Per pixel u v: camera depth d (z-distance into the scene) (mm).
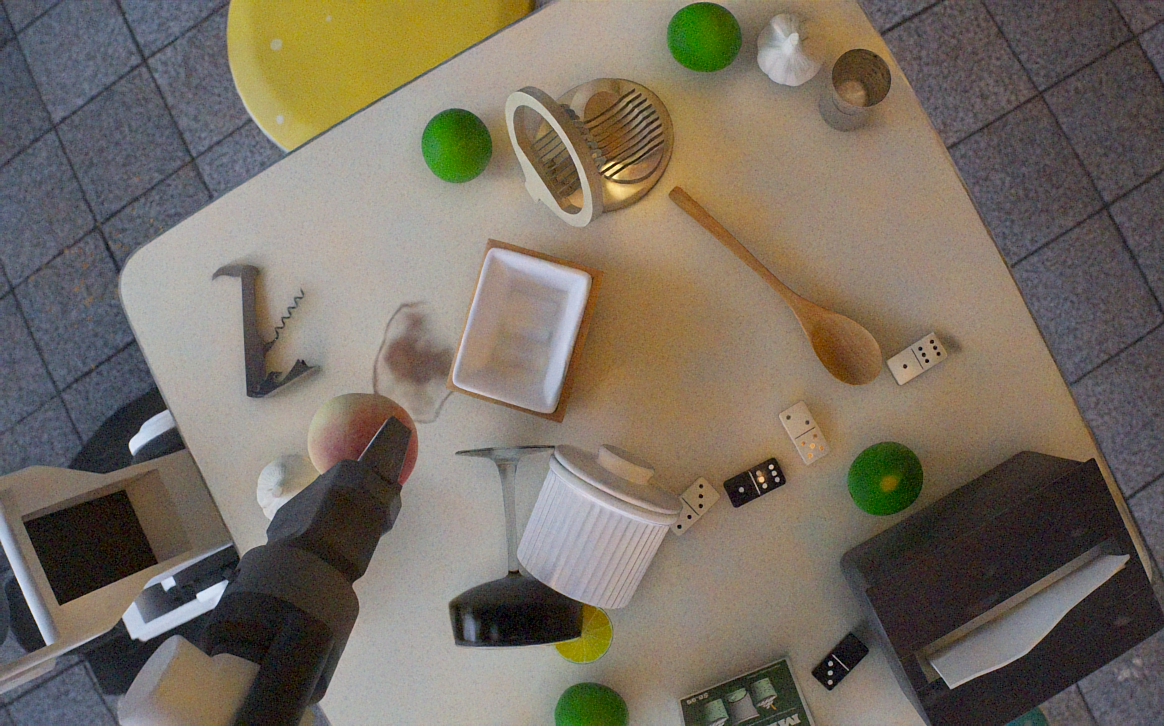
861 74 839
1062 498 718
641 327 896
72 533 930
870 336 868
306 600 660
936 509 838
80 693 1714
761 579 883
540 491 900
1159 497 1569
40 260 1737
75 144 1737
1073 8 1598
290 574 668
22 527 851
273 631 628
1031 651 717
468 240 910
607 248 900
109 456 1539
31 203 1742
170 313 932
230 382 926
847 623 876
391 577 909
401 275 914
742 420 887
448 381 871
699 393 891
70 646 842
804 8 890
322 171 923
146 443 1059
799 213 887
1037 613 698
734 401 888
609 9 905
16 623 1353
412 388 911
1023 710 716
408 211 915
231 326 927
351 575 716
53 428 1728
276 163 927
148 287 935
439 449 908
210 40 1719
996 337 870
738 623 884
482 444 905
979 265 873
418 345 911
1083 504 716
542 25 909
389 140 918
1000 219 1602
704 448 889
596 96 869
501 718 899
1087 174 1593
